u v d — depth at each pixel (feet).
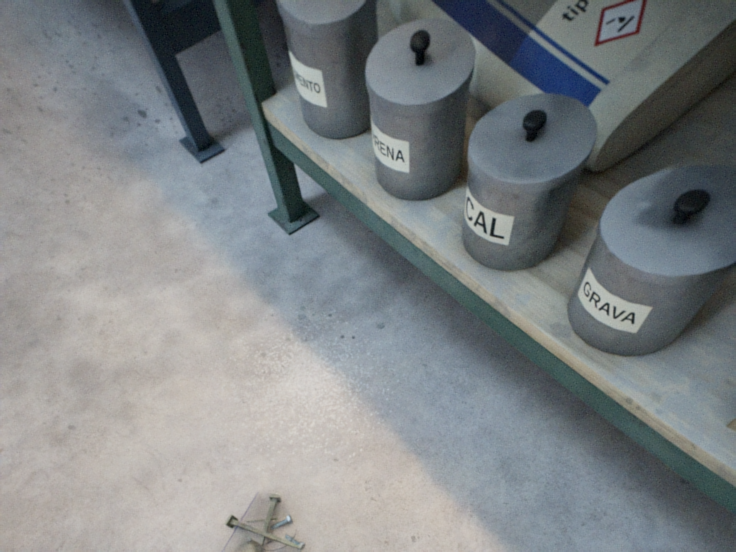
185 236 3.552
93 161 3.923
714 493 1.861
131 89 4.236
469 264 2.244
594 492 2.482
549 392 2.757
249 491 2.641
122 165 3.900
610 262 1.672
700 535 2.354
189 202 3.701
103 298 3.343
